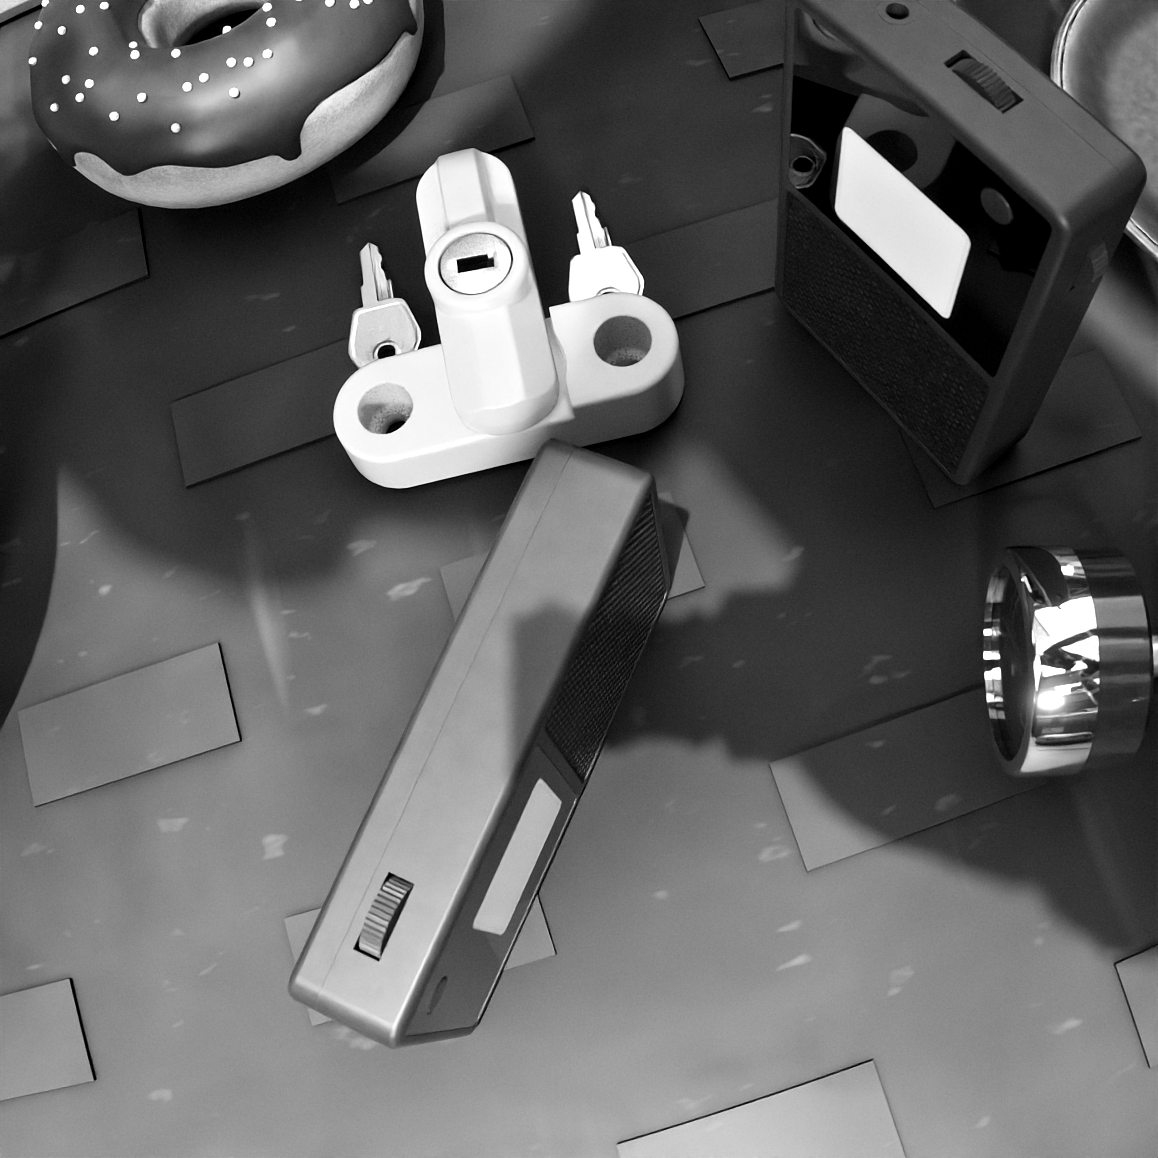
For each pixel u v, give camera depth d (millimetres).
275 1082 232
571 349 253
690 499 261
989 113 168
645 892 236
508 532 197
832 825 235
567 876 239
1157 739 233
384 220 293
